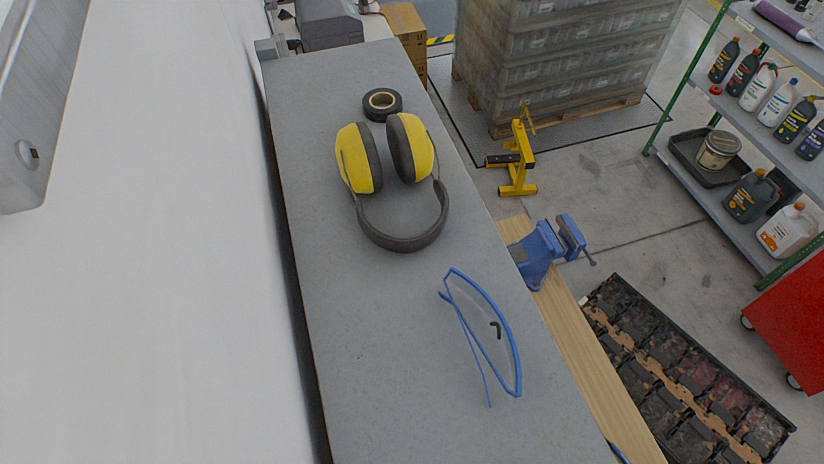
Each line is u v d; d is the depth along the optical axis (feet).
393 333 1.586
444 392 1.467
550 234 4.317
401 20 9.828
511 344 1.431
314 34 5.911
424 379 1.492
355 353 1.542
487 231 1.847
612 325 7.188
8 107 0.352
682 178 8.818
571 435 1.392
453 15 13.021
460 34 10.052
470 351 1.549
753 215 7.889
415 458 1.352
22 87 0.377
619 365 6.634
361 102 2.324
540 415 1.426
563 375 1.502
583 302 7.099
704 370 6.516
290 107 2.298
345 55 2.568
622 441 3.722
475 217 1.889
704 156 8.753
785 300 6.315
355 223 1.867
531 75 9.030
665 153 9.204
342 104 2.314
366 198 1.947
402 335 1.582
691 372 6.490
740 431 6.026
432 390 1.471
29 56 0.398
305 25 5.778
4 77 0.357
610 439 3.731
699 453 5.870
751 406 6.192
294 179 2.009
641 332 6.855
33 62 0.402
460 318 1.498
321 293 1.676
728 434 6.008
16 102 0.364
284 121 2.236
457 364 1.522
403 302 1.657
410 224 1.866
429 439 1.383
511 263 1.758
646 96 10.902
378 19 6.925
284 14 6.852
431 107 2.303
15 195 0.348
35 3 0.429
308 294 1.674
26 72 0.387
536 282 4.514
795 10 6.935
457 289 1.690
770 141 7.078
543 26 8.018
